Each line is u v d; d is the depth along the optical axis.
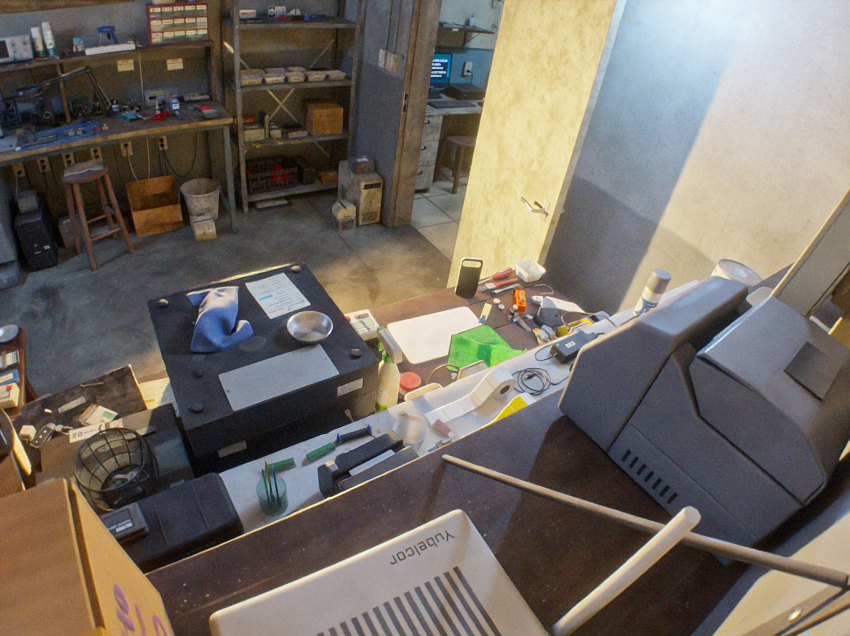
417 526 0.320
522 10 1.915
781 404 0.259
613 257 2.033
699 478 0.314
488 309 1.681
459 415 1.075
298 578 0.280
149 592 0.227
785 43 1.218
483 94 4.200
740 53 1.345
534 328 1.655
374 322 1.465
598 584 0.301
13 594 0.126
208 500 0.770
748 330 0.316
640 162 1.794
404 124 3.177
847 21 1.057
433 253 3.482
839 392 0.282
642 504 0.355
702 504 0.316
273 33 3.208
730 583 0.307
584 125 1.650
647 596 0.296
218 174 3.651
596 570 0.309
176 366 0.922
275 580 0.276
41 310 2.450
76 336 2.352
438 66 3.939
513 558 0.310
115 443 0.975
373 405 1.128
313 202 3.835
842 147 1.179
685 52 1.500
